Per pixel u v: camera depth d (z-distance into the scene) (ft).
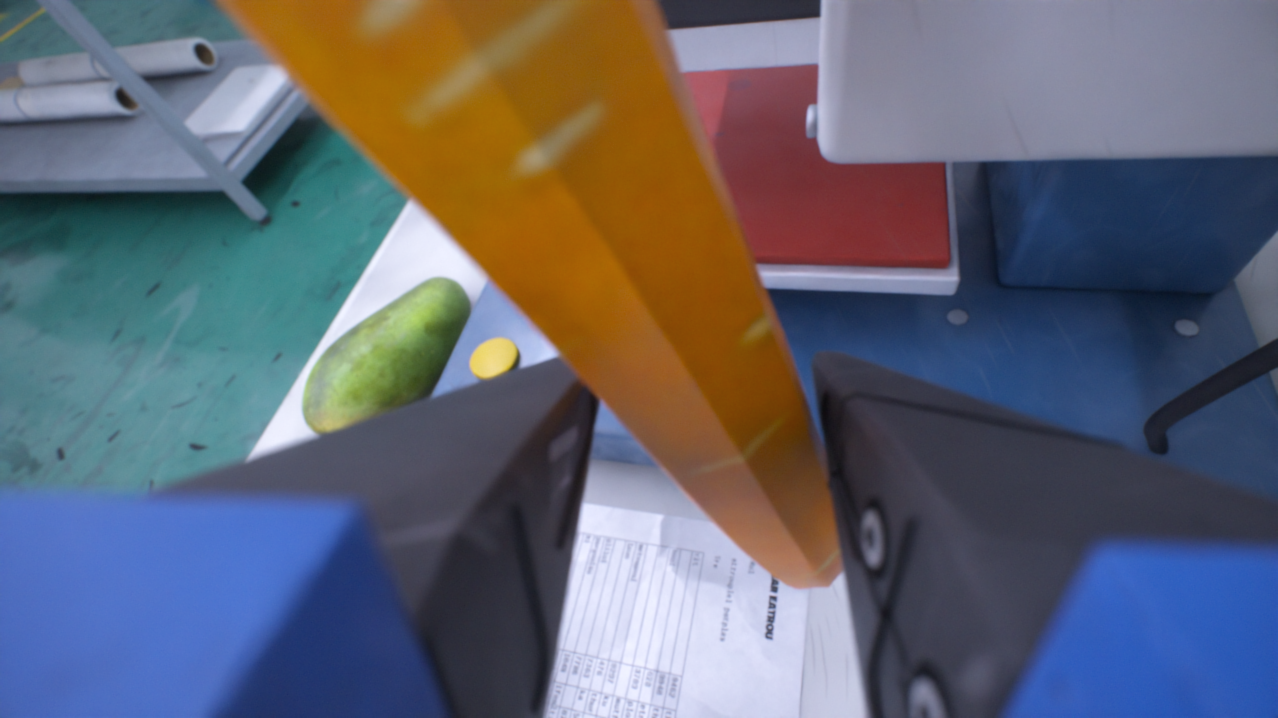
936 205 0.912
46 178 6.647
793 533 0.276
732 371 0.203
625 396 0.203
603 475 1.167
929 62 0.304
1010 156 0.339
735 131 1.107
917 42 0.297
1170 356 0.914
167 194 7.260
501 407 0.205
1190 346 0.917
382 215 6.175
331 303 5.552
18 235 7.393
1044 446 0.168
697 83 1.219
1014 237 0.960
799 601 0.972
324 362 1.211
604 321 0.177
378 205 6.289
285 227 6.388
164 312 5.958
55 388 5.622
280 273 5.954
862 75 0.316
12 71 8.838
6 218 7.701
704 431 0.217
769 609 0.973
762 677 0.921
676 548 1.058
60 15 4.660
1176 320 0.945
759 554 0.294
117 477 4.850
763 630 0.958
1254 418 0.841
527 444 0.174
